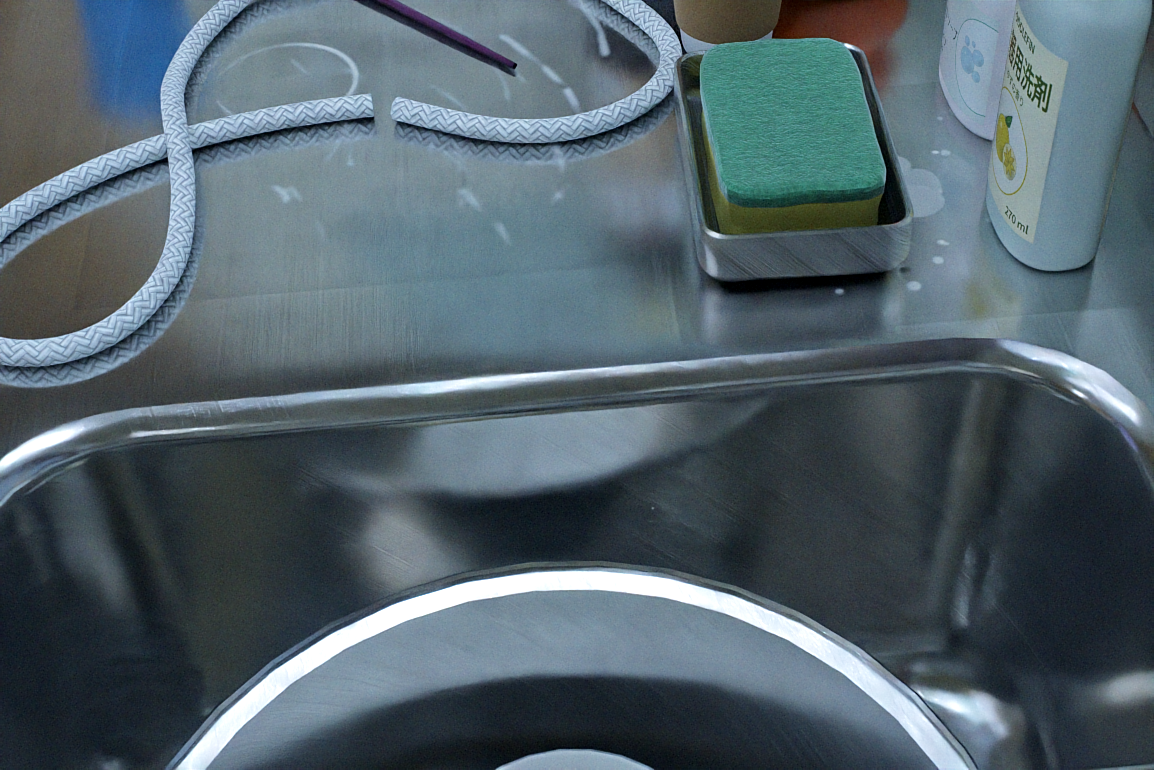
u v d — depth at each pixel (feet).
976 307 2.272
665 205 2.454
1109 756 2.258
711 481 2.326
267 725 2.185
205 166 2.567
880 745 2.160
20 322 2.328
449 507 2.319
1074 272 2.314
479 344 2.259
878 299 2.291
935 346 2.229
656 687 2.363
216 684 2.538
